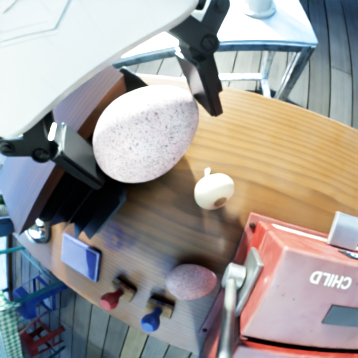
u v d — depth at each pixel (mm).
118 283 303
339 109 949
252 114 291
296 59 439
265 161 280
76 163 94
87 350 1250
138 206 325
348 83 932
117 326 1192
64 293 1353
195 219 299
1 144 70
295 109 273
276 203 270
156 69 1302
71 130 105
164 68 1288
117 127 96
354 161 238
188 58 87
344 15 939
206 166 303
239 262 267
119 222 332
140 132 96
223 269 280
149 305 283
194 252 294
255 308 131
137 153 99
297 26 359
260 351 111
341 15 945
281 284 127
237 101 299
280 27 371
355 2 896
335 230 181
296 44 375
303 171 263
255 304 135
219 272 280
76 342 1290
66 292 1347
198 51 81
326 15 994
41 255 384
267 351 110
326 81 982
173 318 289
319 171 255
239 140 293
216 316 264
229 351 86
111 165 104
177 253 301
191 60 85
